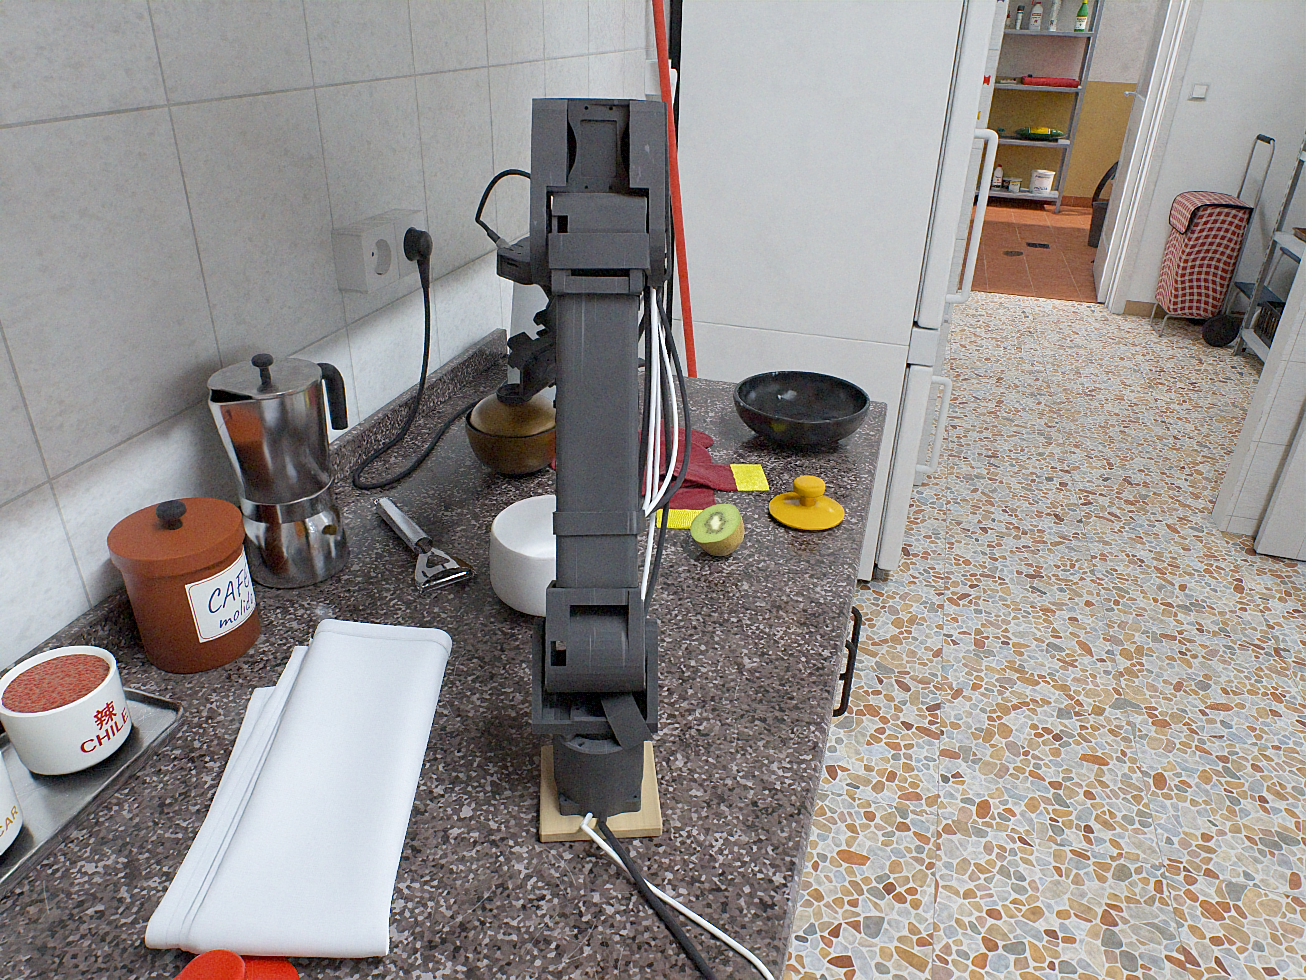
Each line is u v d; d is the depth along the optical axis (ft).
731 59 6.430
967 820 5.778
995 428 11.250
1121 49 22.552
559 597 1.848
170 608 2.293
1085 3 21.696
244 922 1.638
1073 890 5.324
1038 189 23.766
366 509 3.192
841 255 6.822
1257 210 14.481
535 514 2.833
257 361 2.535
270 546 2.687
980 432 11.132
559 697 1.975
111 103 2.262
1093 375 12.997
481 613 2.668
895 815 5.804
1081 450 10.742
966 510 9.383
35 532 2.247
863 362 7.141
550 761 2.108
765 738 2.239
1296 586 8.252
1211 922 5.143
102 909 1.771
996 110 23.959
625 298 1.872
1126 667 7.172
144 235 2.427
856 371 7.190
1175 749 6.373
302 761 1.889
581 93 5.202
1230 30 13.538
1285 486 8.362
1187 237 13.823
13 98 2.016
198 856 1.744
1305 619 7.796
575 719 1.883
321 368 2.756
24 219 2.089
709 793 2.078
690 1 6.337
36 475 2.225
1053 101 23.486
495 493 3.317
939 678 7.010
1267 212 14.453
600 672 1.861
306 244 3.081
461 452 3.610
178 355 2.610
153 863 1.870
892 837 5.648
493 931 1.755
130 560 2.214
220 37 2.568
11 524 2.179
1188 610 7.882
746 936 1.758
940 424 7.305
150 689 2.340
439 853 1.913
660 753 2.186
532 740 2.215
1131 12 22.150
